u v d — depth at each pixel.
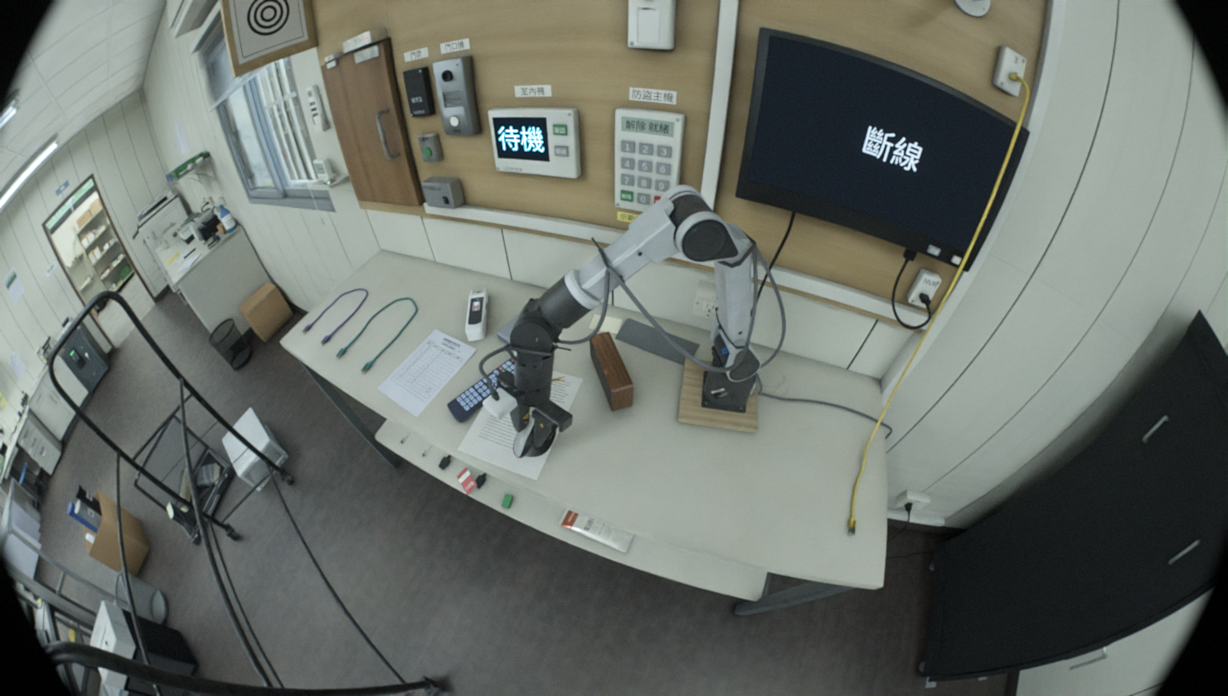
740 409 0.691
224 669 0.513
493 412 0.502
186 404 1.480
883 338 0.694
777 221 0.606
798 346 0.806
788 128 0.444
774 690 0.805
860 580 0.452
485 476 1.180
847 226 0.502
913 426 0.815
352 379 0.754
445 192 0.790
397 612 0.982
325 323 0.890
